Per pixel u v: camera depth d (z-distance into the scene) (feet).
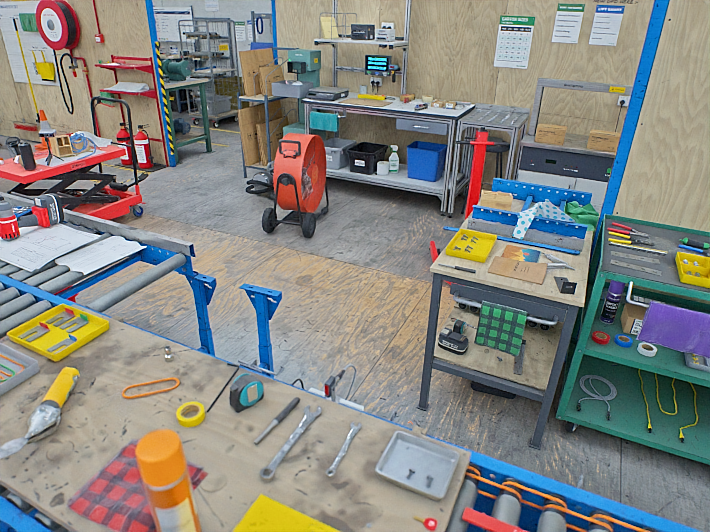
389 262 11.877
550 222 7.180
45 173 11.235
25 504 2.971
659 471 6.538
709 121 6.221
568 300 5.738
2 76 20.783
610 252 6.118
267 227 12.932
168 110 17.865
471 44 14.441
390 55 15.638
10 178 11.089
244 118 16.409
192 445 3.228
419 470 3.085
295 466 3.100
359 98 15.388
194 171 18.050
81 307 4.664
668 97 6.316
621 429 6.504
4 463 3.045
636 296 7.203
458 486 2.988
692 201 6.690
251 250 12.313
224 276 11.112
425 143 15.386
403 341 9.077
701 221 6.741
